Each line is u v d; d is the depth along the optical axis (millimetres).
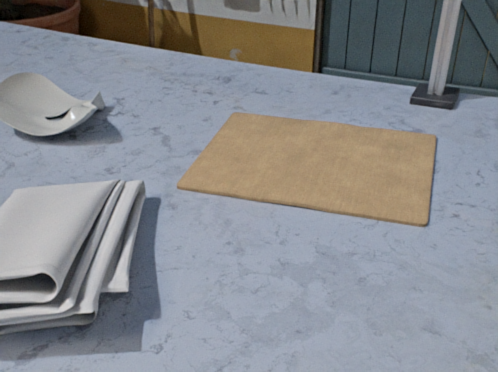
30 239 524
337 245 612
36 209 596
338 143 790
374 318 524
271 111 891
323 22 2715
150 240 619
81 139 812
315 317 524
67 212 564
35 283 483
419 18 2538
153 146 796
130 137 818
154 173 735
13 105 855
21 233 540
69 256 491
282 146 786
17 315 460
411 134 815
